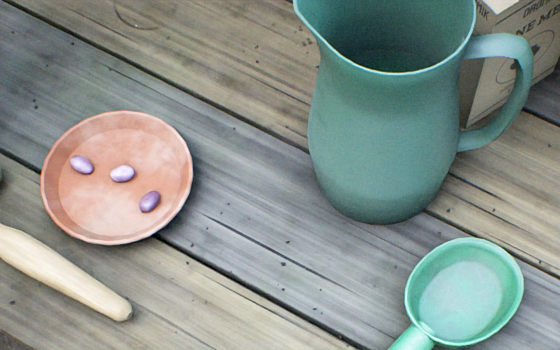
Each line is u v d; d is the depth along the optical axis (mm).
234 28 787
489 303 676
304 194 719
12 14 797
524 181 721
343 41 620
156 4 799
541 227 704
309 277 690
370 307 680
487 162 729
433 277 684
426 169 626
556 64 766
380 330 672
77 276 663
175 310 681
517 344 666
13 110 756
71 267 667
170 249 702
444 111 583
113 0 801
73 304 684
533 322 673
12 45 783
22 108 757
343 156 616
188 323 677
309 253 699
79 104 757
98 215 703
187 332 674
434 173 639
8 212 717
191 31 786
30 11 801
